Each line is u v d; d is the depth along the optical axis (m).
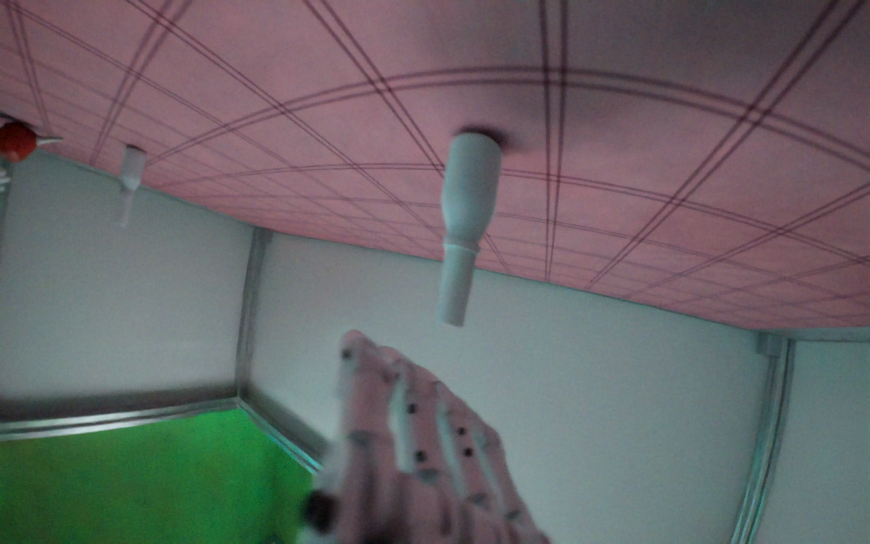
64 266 0.375
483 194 0.136
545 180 0.171
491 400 0.612
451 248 0.143
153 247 0.606
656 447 0.468
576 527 0.511
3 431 0.214
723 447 0.406
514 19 0.074
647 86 0.077
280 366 0.873
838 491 0.171
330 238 0.747
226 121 0.171
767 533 0.293
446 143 0.161
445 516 0.057
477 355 0.633
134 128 0.185
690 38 0.054
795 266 0.127
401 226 0.410
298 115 0.157
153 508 1.071
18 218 0.258
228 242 0.849
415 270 0.709
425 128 0.151
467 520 0.059
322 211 0.427
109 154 0.272
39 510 0.488
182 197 0.570
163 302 0.652
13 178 0.235
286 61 0.109
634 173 0.129
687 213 0.141
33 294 0.305
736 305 0.279
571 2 0.062
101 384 0.477
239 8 0.078
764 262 0.147
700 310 0.383
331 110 0.148
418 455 0.067
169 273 0.663
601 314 0.540
